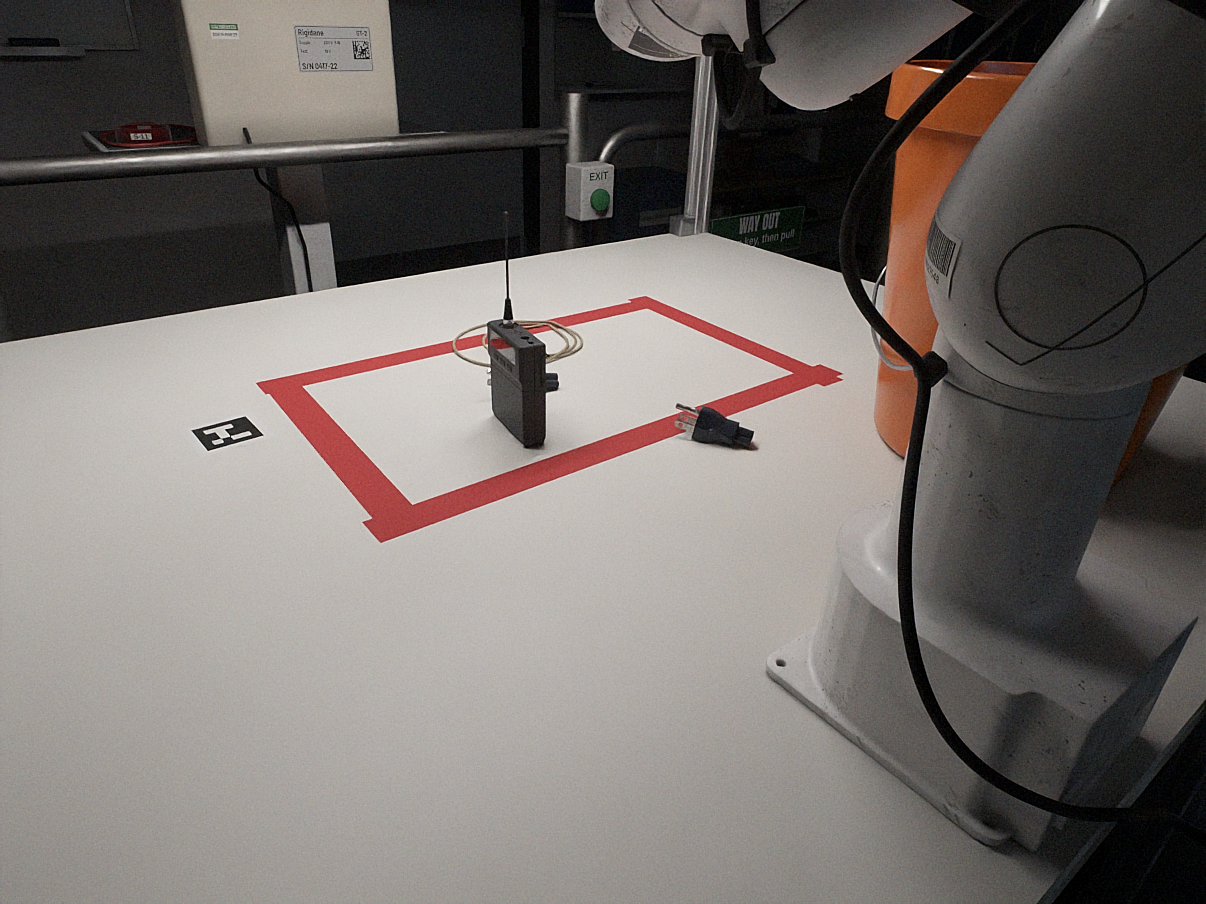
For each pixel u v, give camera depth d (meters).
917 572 0.348
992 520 0.316
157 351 0.759
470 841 0.322
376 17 1.138
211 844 0.317
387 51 1.166
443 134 1.220
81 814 0.327
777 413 0.683
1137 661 0.319
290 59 1.093
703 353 0.800
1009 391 0.294
